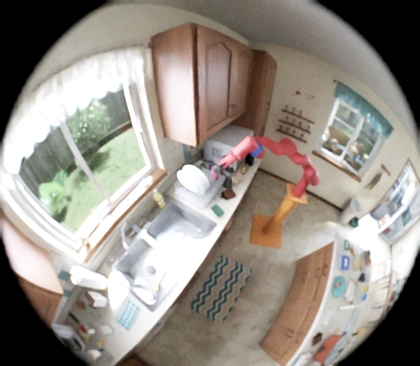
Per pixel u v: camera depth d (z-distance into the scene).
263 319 1.048
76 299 0.406
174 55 0.421
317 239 1.710
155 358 0.564
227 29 0.677
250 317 1.091
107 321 0.403
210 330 0.991
